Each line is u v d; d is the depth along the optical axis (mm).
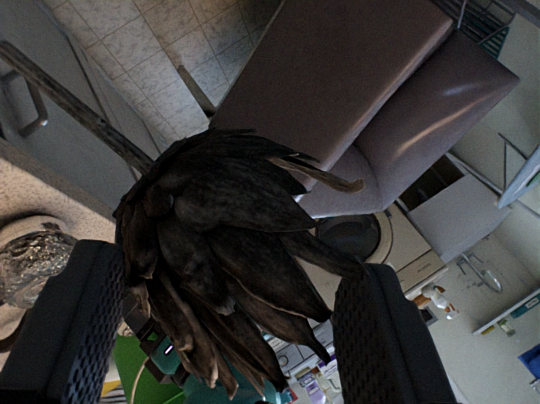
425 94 1436
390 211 2491
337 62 1027
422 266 2318
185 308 128
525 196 2407
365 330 118
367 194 1509
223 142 141
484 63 1381
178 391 597
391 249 2399
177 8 1327
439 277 2415
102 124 138
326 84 1049
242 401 408
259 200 124
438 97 1419
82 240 115
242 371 135
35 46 742
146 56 1404
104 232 479
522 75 1879
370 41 967
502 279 2912
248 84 1241
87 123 138
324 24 1053
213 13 1411
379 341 108
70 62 928
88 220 446
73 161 570
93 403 106
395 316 110
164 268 128
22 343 87
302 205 1246
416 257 2351
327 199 1323
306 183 1108
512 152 2274
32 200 382
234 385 138
